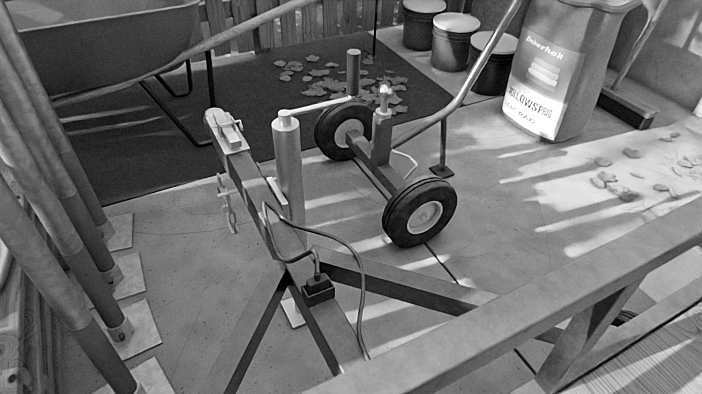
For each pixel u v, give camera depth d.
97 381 1.144
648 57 2.364
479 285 1.407
